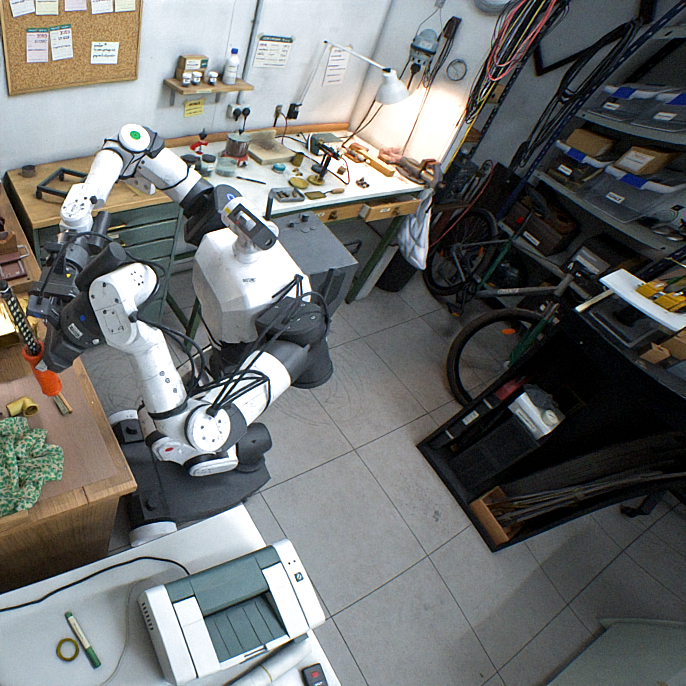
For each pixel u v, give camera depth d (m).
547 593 1.402
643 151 1.441
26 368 1.145
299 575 0.803
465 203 2.356
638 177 1.452
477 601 1.438
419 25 1.465
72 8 1.363
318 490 1.810
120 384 2.199
